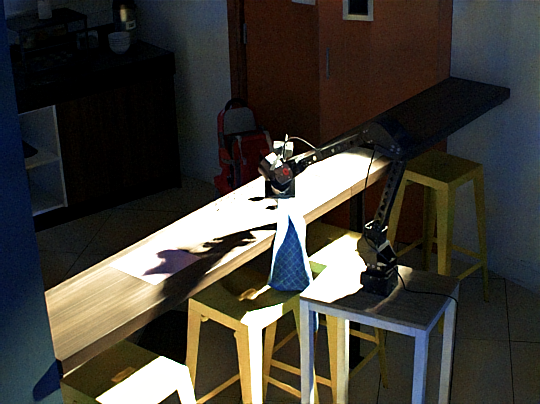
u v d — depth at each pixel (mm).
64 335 2679
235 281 3491
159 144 5932
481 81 4678
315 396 3612
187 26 5834
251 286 3455
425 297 2964
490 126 4739
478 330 4522
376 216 2918
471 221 5023
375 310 2904
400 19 4810
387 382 4109
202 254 3105
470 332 4509
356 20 4880
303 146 5642
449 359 3170
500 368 4229
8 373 2440
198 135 6125
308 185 3583
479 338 4459
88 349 2639
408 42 4850
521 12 4385
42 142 5656
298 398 4084
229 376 4247
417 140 3975
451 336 3130
